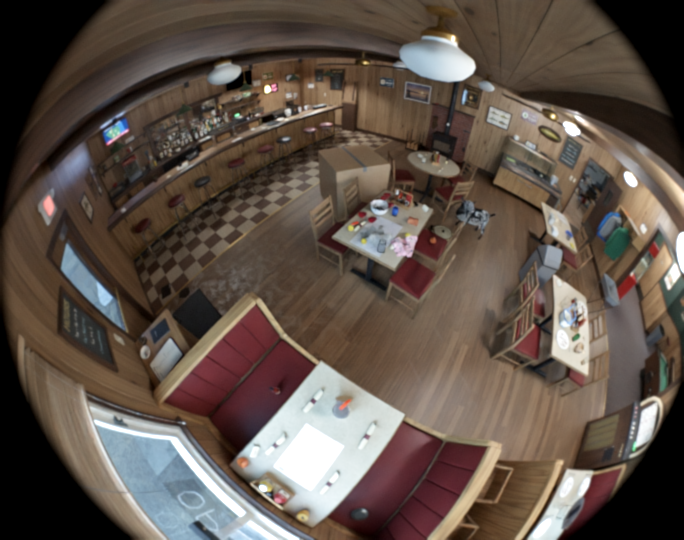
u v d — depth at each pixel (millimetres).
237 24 521
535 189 4050
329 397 1322
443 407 1834
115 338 897
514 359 2098
